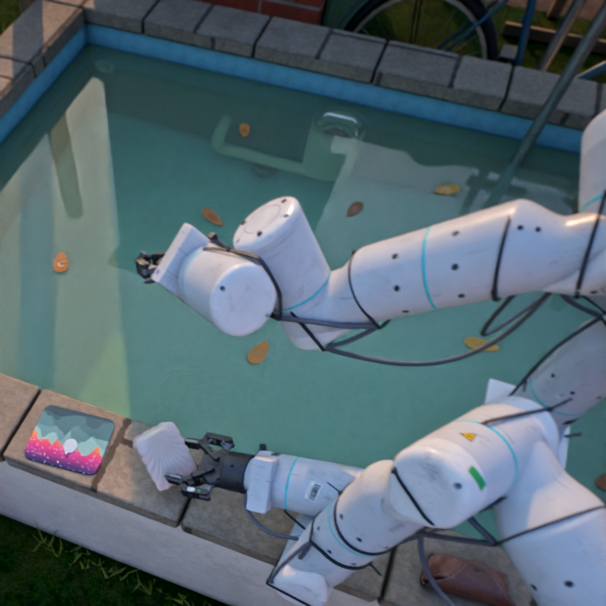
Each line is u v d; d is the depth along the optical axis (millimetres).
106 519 1385
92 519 1433
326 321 771
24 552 1725
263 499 916
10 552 1725
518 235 588
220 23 1897
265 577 1294
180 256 803
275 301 786
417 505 589
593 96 1703
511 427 578
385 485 646
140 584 1678
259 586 1373
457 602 1026
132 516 1286
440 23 3035
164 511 1109
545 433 590
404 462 583
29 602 1656
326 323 770
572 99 1697
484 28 1982
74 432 1187
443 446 558
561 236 578
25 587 1676
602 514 552
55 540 1741
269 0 2082
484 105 1745
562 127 1728
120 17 1933
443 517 570
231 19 1908
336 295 751
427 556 1065
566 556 552
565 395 1009
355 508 703
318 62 1819
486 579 995
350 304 736
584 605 553
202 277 741
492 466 553
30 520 1702
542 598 588
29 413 1214
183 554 1389
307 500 896
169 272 811
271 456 941
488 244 607
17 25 1900
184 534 1253
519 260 595
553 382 1015
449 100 1770
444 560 1032
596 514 549
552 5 3015
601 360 920
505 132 1798
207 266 742
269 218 719
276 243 709
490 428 575
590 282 578
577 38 2883
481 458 551
